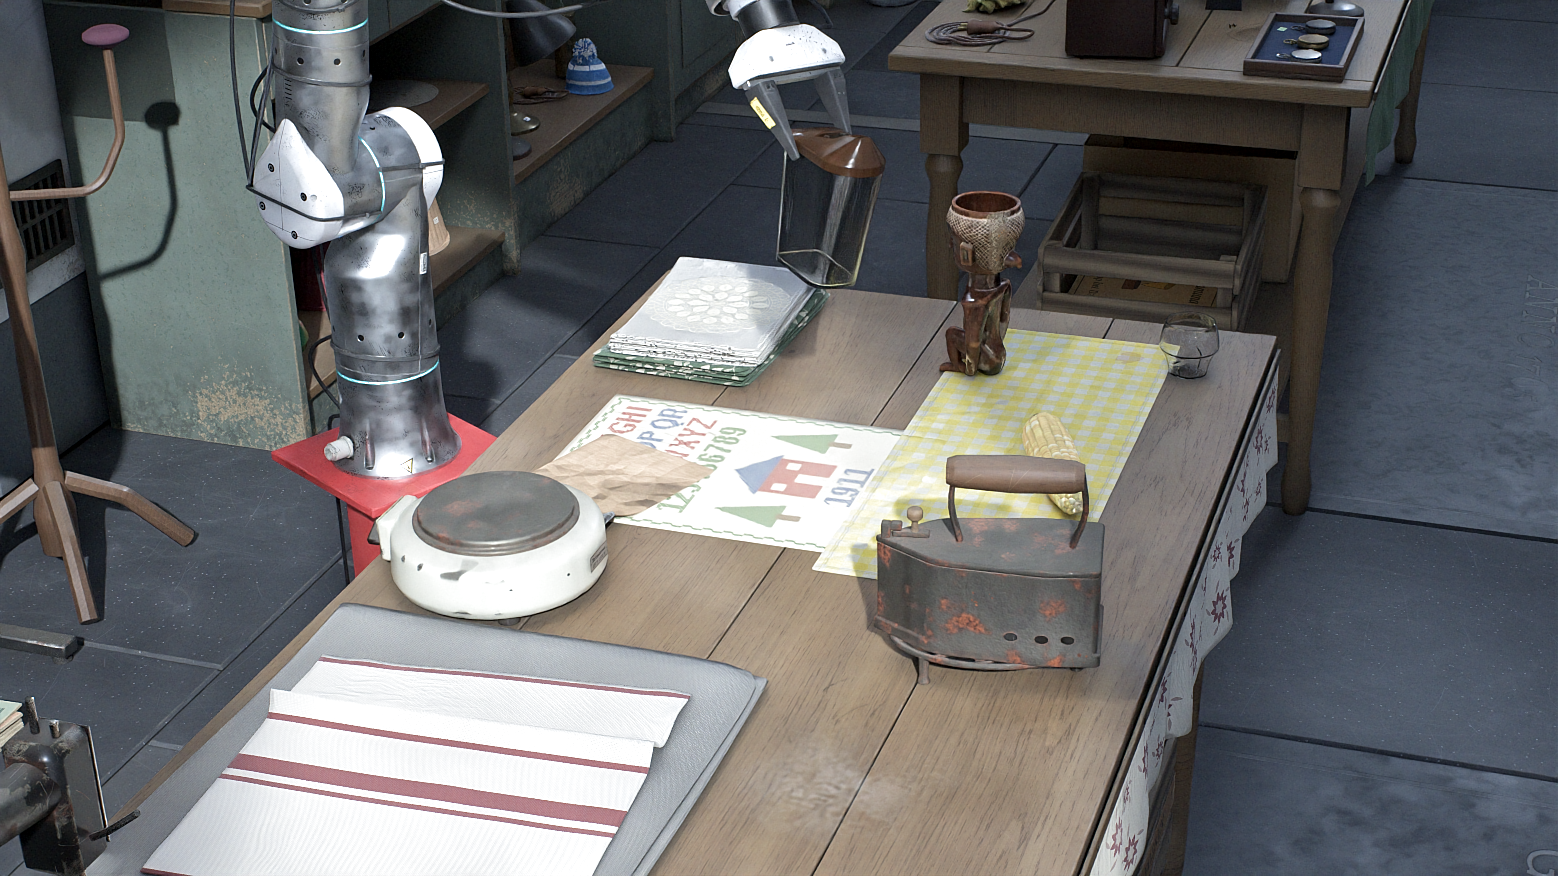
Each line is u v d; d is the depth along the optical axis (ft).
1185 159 13.995
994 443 8.055
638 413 8.341
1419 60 17.507
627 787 6.142
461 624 6.937
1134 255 12.875
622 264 16.384
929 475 7.846
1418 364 14.573
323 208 8.602
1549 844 10.085
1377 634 11.683
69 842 5.143
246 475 13.557
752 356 8.512
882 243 16.639
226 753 6.358
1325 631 11.721
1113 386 8.451
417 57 15.752
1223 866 9.997
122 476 13.582
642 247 16.668
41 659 11.759
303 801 6.125
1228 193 13.898
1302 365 12.421
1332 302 15.487
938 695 6.624
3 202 11.569
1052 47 12.247
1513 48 20.500
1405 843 10.115
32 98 13.154
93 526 13.031
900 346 8.820
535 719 6.450
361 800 6.123
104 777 10.805
